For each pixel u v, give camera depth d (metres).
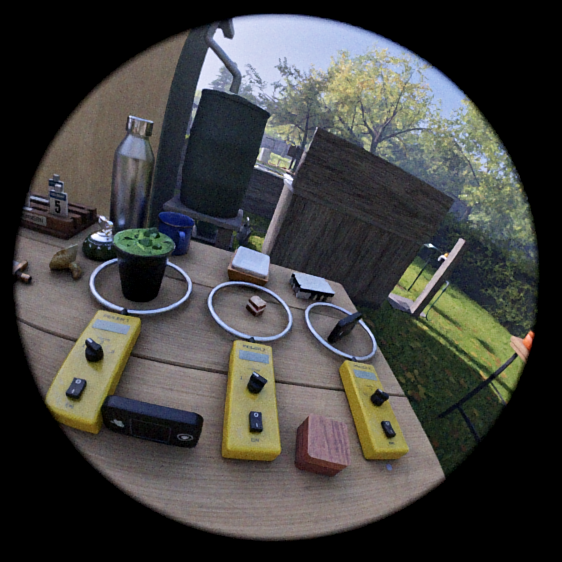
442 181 26.020
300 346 0.438
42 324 0.272
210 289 0.488
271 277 0.631
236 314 0.450
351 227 1.948
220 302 0.463
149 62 1.215
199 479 0.208
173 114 1.511
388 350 1.874
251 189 3.714
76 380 0.209
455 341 2.508
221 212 1.834
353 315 0.490
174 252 0.540
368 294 2.345
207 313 0.423
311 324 0.512
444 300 3.800
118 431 0.210
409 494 0.250
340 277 2.206
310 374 0.388
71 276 0.367
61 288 0.337
